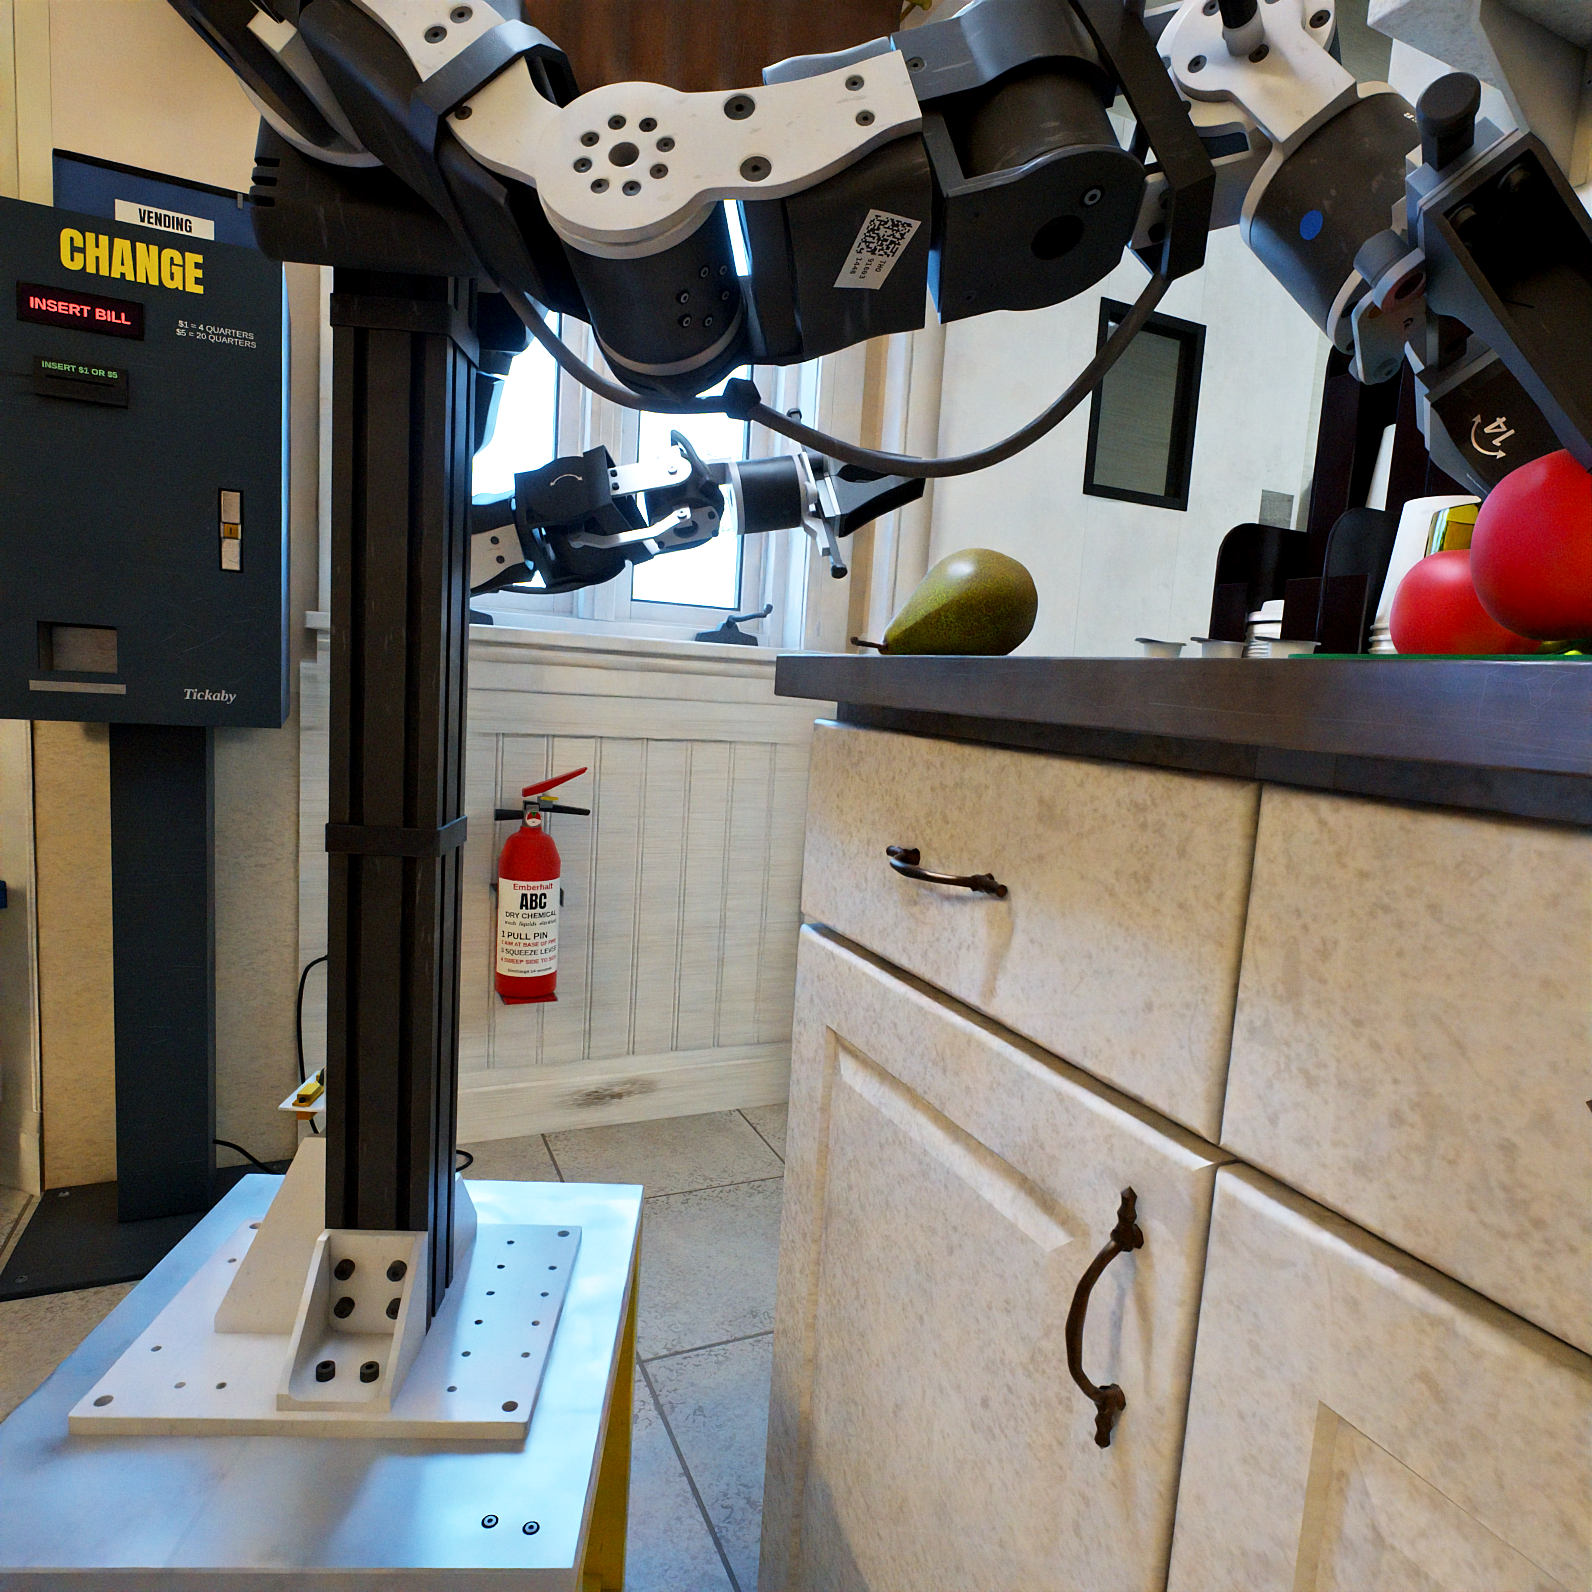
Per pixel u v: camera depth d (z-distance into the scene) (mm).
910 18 1936
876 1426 649
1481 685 281
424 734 572
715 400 402
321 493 1636
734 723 1992
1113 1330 453
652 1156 1880
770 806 2056
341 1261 598
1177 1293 419
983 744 552
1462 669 285
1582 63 879
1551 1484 290
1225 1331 396
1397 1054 333
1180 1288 418
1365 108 309
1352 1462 353
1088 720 427
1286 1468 370
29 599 1264
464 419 588
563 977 1924
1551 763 264
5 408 1229
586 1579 832
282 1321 609
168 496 1309
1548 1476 291
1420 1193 326
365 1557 474
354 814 584
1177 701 382
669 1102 2044
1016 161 325
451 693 593
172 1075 1535
